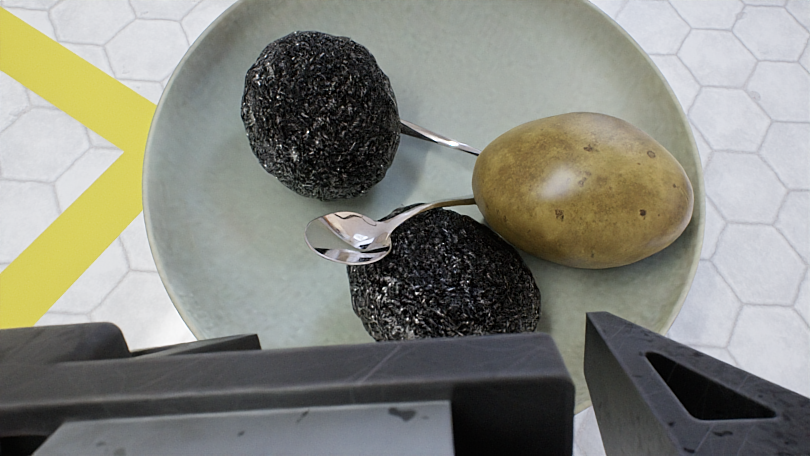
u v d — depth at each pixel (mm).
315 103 224
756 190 303
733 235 291
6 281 260
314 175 228
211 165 240
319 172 225
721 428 67
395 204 265
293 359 50
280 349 52
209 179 237
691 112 322
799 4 361
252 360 51
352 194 240
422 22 284
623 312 218
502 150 210
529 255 251
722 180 304
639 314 212
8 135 292
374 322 191
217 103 247
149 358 53
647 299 215
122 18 327
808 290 280
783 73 337
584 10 260
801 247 290
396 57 284
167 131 225
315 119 223
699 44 343
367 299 189
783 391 73
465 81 285
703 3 357
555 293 236
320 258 245
